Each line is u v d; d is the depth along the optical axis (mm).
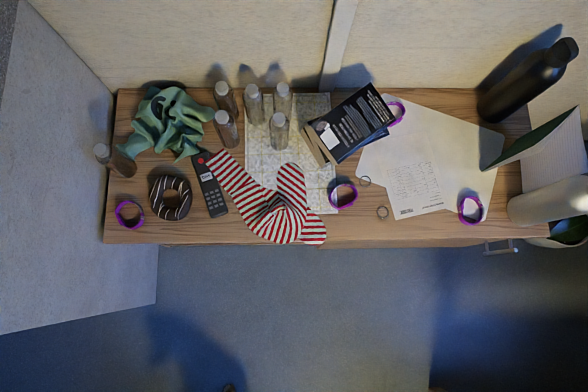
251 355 1357
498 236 959
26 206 686
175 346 1356
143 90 1019
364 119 863
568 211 788
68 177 823
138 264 1225
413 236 952
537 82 823
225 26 781
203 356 1351
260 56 890
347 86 1039
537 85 830
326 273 1433
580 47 876
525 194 920
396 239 951
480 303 1426
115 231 930
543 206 841
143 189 956
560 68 795
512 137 1023
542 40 846
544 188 851
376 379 1353
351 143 859
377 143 1004
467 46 863
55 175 776
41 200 729
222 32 800
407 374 1360
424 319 1406
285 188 962
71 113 837
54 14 735
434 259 1459
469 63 933
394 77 995
